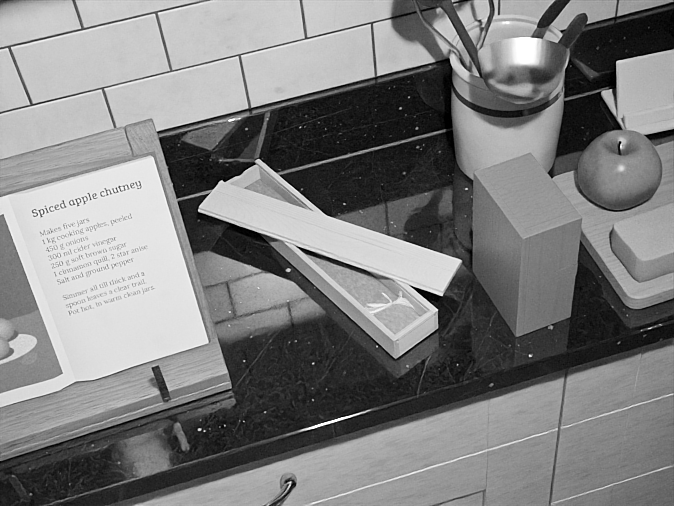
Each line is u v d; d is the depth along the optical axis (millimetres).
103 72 1095
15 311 991
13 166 953
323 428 1005
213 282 1141
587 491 1324
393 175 1235
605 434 1230
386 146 1270
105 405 1004
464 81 1114
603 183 1098
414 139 1275
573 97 1303
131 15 1057
